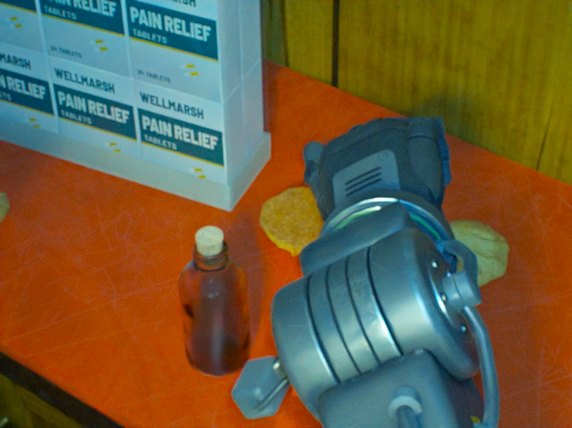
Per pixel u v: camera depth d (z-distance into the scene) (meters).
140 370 0.745
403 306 0.477
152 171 0.855
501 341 0.758
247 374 0.579
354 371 0.486
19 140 0.897
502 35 0.830
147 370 0.745
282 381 0.559
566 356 0.748
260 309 0.781
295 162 0.885
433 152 0.619
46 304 0.786
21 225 0.840
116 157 0.862
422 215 0.561
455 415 0.465
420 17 0.864
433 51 0.875
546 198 0.853
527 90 0.845
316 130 0.911
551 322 0.769
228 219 0.842
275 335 0.499
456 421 0.463
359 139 0.638
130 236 0.831
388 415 0.469
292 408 0.723
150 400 0.728
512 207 0.847
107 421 0.730
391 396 0.465
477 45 0.848
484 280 0.789
